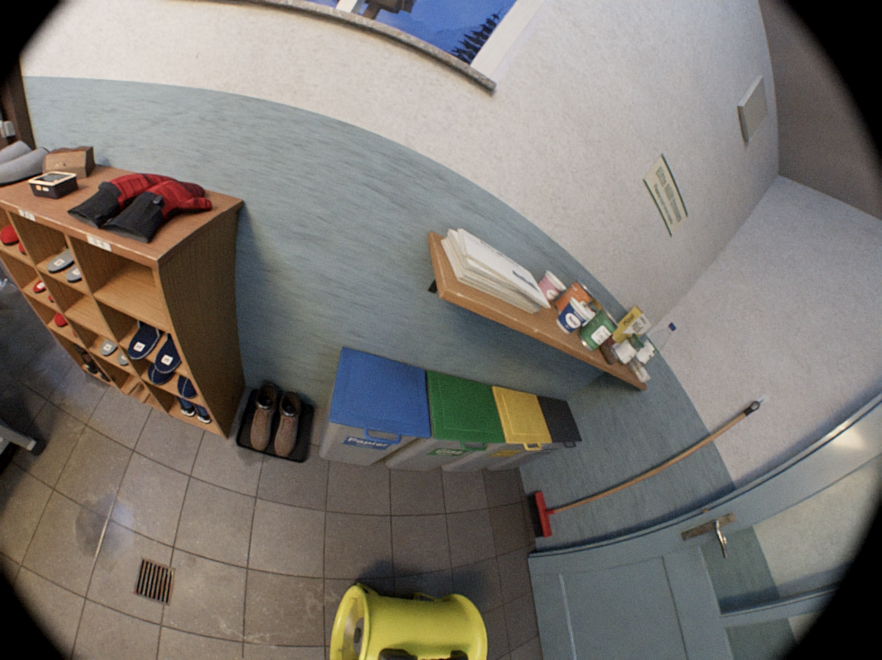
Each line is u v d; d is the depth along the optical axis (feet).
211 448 2.237
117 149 0.667
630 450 2.713
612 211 1.667
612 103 0.992
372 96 1.071
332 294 2.152
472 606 1.552
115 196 0.560
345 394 2.184
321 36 0.709
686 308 2.427
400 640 1.006
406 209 1.675
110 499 0.893
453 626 1.260
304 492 2.598
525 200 1.650
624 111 1.013
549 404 3.737
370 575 2.131
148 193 0.672
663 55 0.561
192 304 1.222
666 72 0.654
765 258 1.177
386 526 2.776
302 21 0.602
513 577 2.712
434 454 2.900
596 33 0.622
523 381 3.504
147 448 1.609
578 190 1.561
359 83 0.994
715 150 0.962
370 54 0.857
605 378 3.625
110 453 1.184
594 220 1.746
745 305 1.488
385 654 0.821
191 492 1.699
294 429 2.925
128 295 0.924
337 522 2.517
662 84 0.741
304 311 2.257
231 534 1.673
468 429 2.583
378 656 0.818
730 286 1.726
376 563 2.297
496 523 3.480
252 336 2.426
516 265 1.735
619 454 2.860
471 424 2.654
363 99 1.078
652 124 1.020
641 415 2.764
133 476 1.273
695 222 1.611
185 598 0.795
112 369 1.465
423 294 2.244
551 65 0.881
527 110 1.149
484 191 1.602
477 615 1.412
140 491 1.238
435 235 1.760
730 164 0.992
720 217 1.488
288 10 0.520
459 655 0.905
